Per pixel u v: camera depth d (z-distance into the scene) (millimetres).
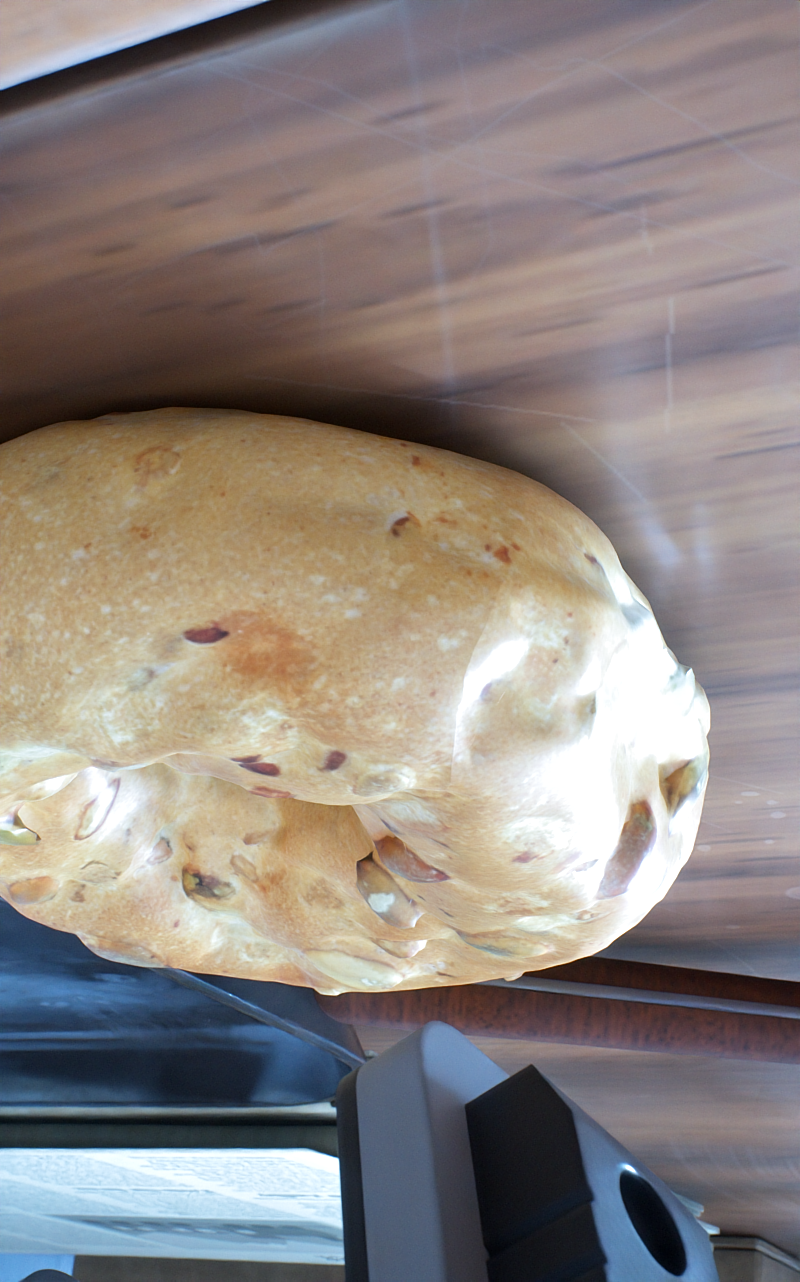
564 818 139
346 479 129
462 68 101
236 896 180
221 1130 366
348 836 168
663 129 104
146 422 131
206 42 102
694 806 170
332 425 132
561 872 146
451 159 108
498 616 128
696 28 97
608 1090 368
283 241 117
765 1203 497
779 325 121
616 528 149
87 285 124
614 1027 256
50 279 124
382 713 127
